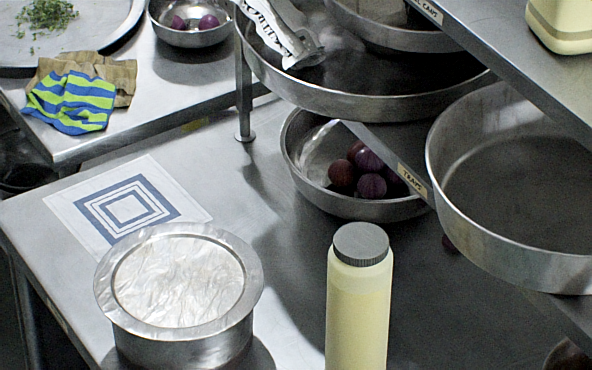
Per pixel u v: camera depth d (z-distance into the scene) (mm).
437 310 2845
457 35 2297
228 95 3311
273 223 3034
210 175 3149
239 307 2627
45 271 2924
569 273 2285
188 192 3107
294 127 3135
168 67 3377
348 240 2479
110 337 2789
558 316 2325
